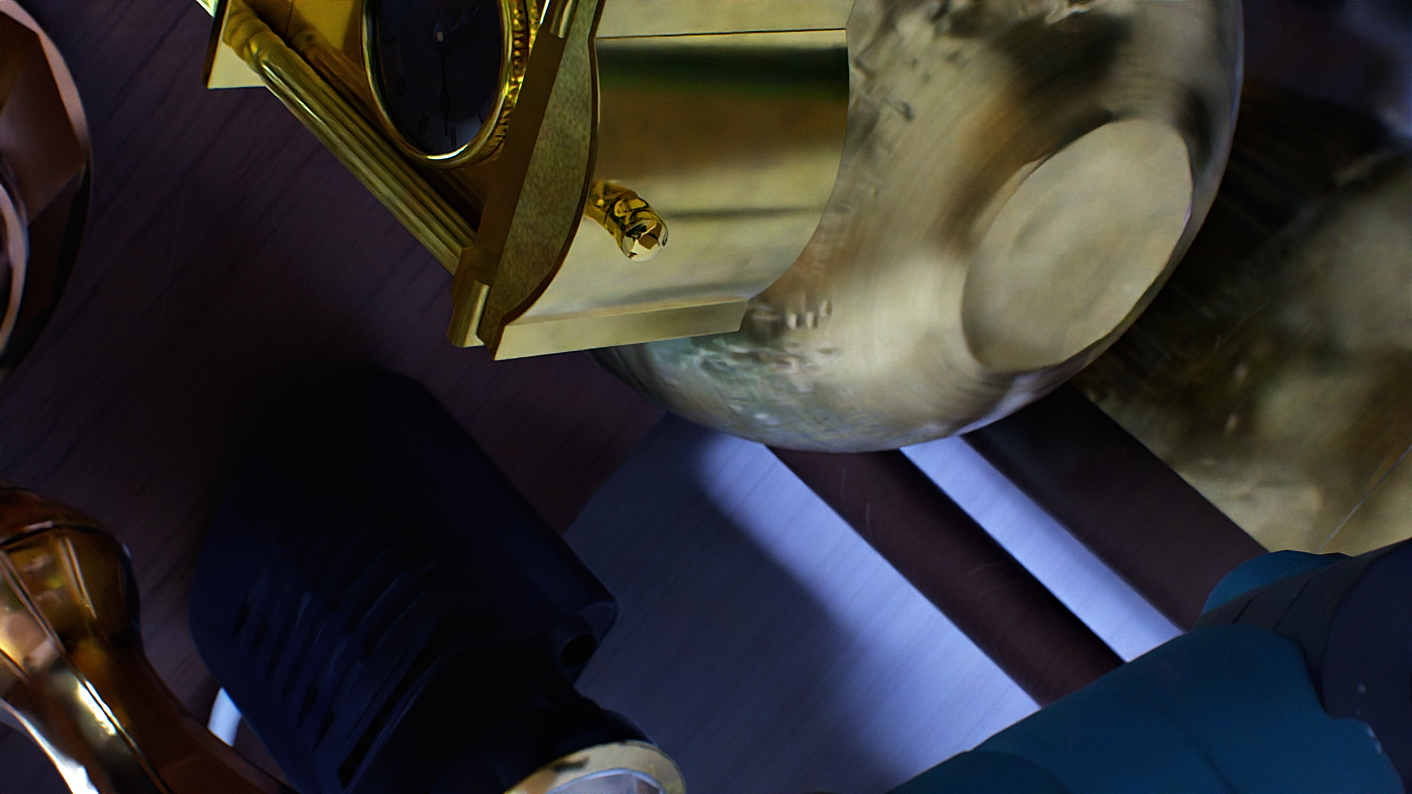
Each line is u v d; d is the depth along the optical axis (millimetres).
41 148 437
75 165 448
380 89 283
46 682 357
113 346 483
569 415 562
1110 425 452
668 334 278
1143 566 444
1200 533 441
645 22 252
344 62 290
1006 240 350
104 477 499
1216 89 365
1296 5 454
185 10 452
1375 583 143
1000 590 463
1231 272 448
